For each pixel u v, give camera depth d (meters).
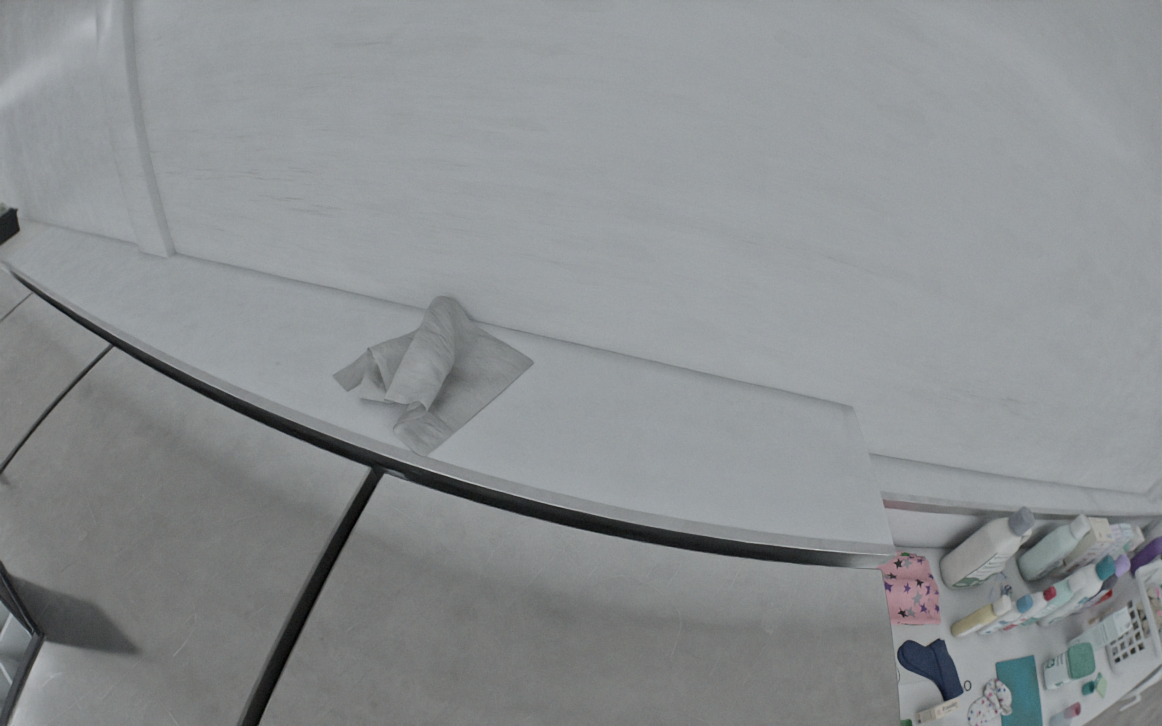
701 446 0.687
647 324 0.793
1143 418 0.579
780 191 0.595
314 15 0.522
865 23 0.408
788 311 0.716
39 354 0.528
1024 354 0.627
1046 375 0.636
